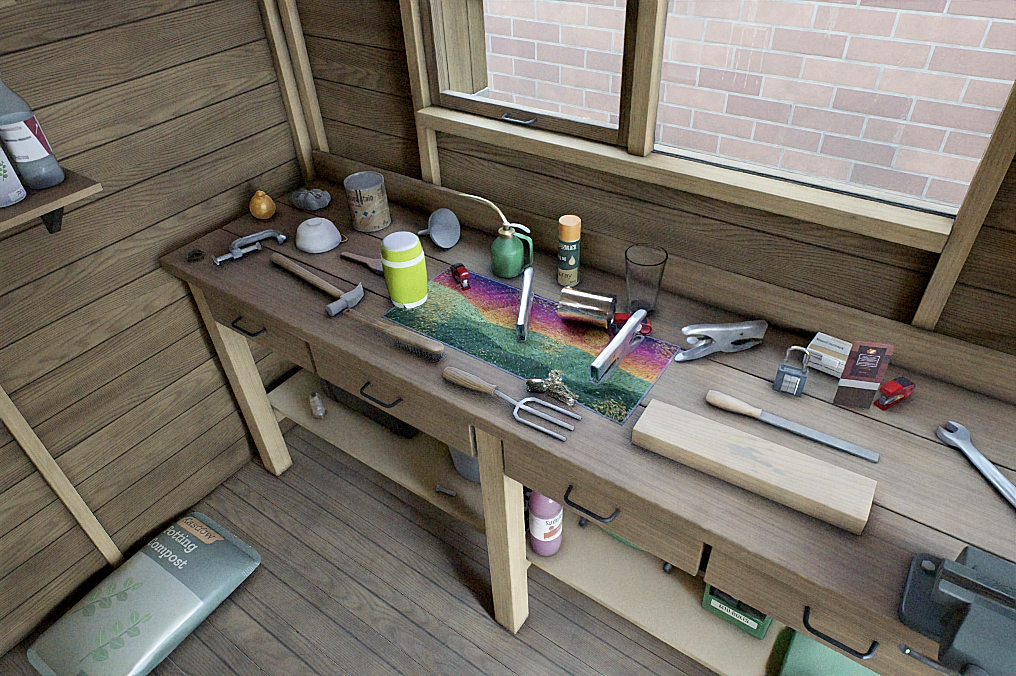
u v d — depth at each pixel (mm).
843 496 1028
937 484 1083
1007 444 1142
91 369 1764
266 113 1934
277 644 1822
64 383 1717
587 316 1407
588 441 1189
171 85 1683
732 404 1215
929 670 963
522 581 1711
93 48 1512
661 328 1432
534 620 1844
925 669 967
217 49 1749
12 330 1573
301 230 1732
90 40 1501
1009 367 1183
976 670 797
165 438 2029
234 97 1835
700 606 1558
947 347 1229
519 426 1225
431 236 1688
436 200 1832
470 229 1803
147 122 1666
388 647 1802
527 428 1220
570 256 1516
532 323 1464
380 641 1816
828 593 956
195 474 2172
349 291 1595
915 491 1075
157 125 1688
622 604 1570
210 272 1689
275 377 2317
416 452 1970
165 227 1799
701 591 1587
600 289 1556
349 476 2272
